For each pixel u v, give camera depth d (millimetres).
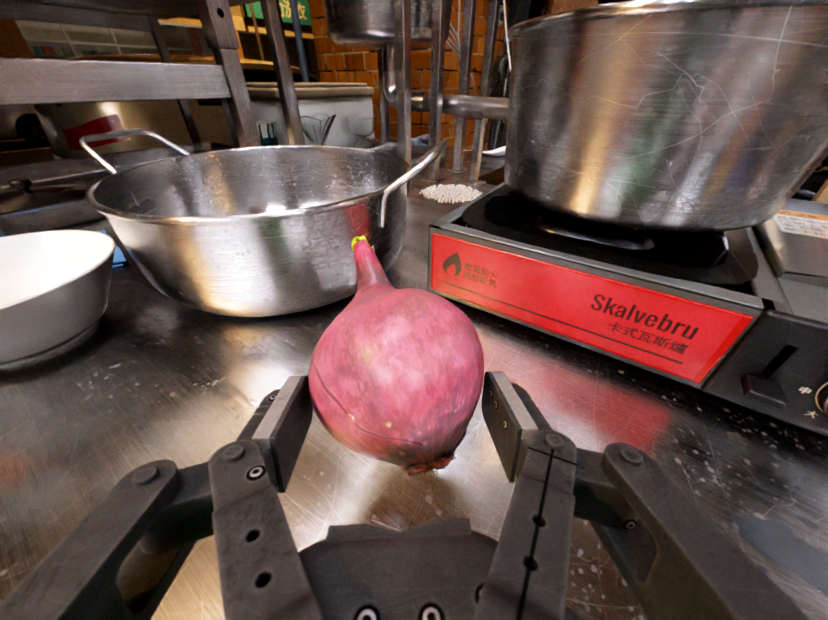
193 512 79
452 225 288
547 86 217
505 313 289
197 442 206
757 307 187
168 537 78
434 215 556
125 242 259
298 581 52
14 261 306
